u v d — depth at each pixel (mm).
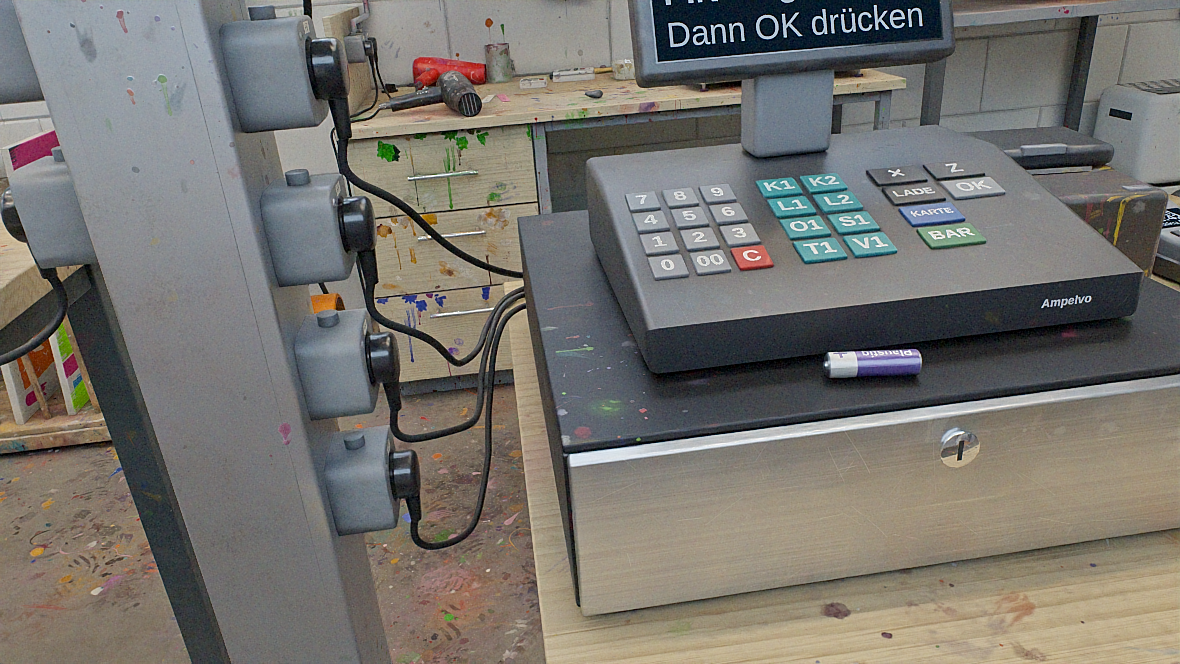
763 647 424
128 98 479
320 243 546
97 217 504
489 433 801
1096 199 711
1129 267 482
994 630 424
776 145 605
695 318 457
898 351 445
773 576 446
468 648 1440
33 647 1512
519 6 2490
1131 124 2648
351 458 629
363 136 1925
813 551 443
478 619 1502
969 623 429
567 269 639
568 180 2726
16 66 480
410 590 1584
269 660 658
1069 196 715
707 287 479
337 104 538
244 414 569
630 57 2594
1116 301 485
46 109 2430
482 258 2115
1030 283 473
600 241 607
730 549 435
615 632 440
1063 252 496
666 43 561
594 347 508
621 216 543
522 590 1563
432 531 1745
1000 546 460
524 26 2515
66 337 2124
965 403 427
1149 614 427
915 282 477
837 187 559
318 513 610
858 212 534
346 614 650
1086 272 480
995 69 2769
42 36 461
